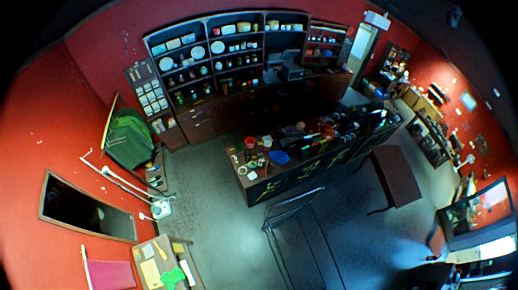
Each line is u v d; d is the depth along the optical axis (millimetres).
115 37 810
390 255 1981
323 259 2035
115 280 786
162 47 1225
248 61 1962
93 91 1136
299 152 1746
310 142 1655
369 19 1548
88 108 1057
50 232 390
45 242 317
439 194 2452
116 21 646
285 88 2900
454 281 850
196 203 2365
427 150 3062
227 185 2499
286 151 1747
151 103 1822
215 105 2237
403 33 1892
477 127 1484
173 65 1476
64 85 573
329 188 2500
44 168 430
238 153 1712
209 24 1320
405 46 2374
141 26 907
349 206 2370
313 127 1913
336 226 2238
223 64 1981
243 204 2376
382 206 2361
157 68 1392
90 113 1102
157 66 1412
